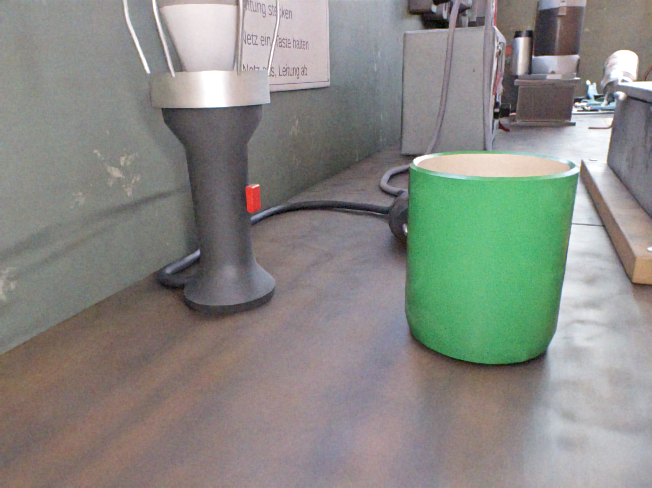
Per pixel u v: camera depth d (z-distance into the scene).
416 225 0.245
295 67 0.679
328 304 0.315
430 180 0.229
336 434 0.202
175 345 0.272
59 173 0.352
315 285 0.344
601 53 2.450
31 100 0.328
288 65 0.659
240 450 0.195
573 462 0.184
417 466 0.184
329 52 0.799
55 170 0.349
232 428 0.207
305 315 0.302
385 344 0.267
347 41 0.872
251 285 0.315
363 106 0.994
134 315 0.308
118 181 0.405
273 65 0.620
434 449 0.192
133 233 0.426
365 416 0.212
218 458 0.191
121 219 0.412
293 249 0.417
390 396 0.224
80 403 0.226
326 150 0.829
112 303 0.326
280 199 0.685
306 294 0.331
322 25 0.751
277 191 0.674
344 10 0.844
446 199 0.224
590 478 0.177
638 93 0.483
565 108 1.229
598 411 0.211
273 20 0.609
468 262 0.226
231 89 0.264
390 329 0.282
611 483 0.175
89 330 0.292
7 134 0.315
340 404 0.220
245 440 0.200
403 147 0.842
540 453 0.189
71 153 0.360
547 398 0.220
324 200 0.538
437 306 0.243
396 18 1.164
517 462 0.185
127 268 0.424
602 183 0.530
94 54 0.371
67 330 0.292
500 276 0.224
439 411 0.213
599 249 0.397
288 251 0.412
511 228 0.217
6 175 0.317
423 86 0.799
